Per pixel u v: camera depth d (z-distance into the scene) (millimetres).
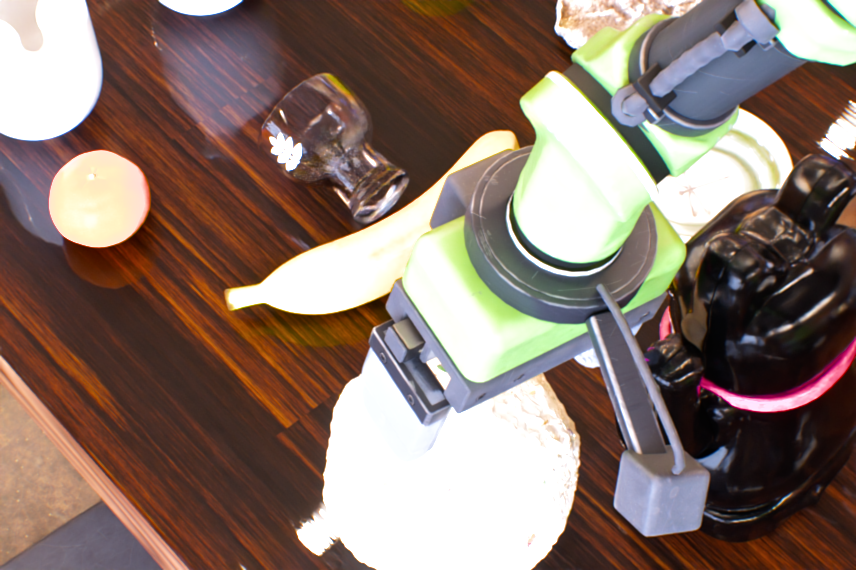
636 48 584
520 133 1028
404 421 732
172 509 902
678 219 978
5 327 969
